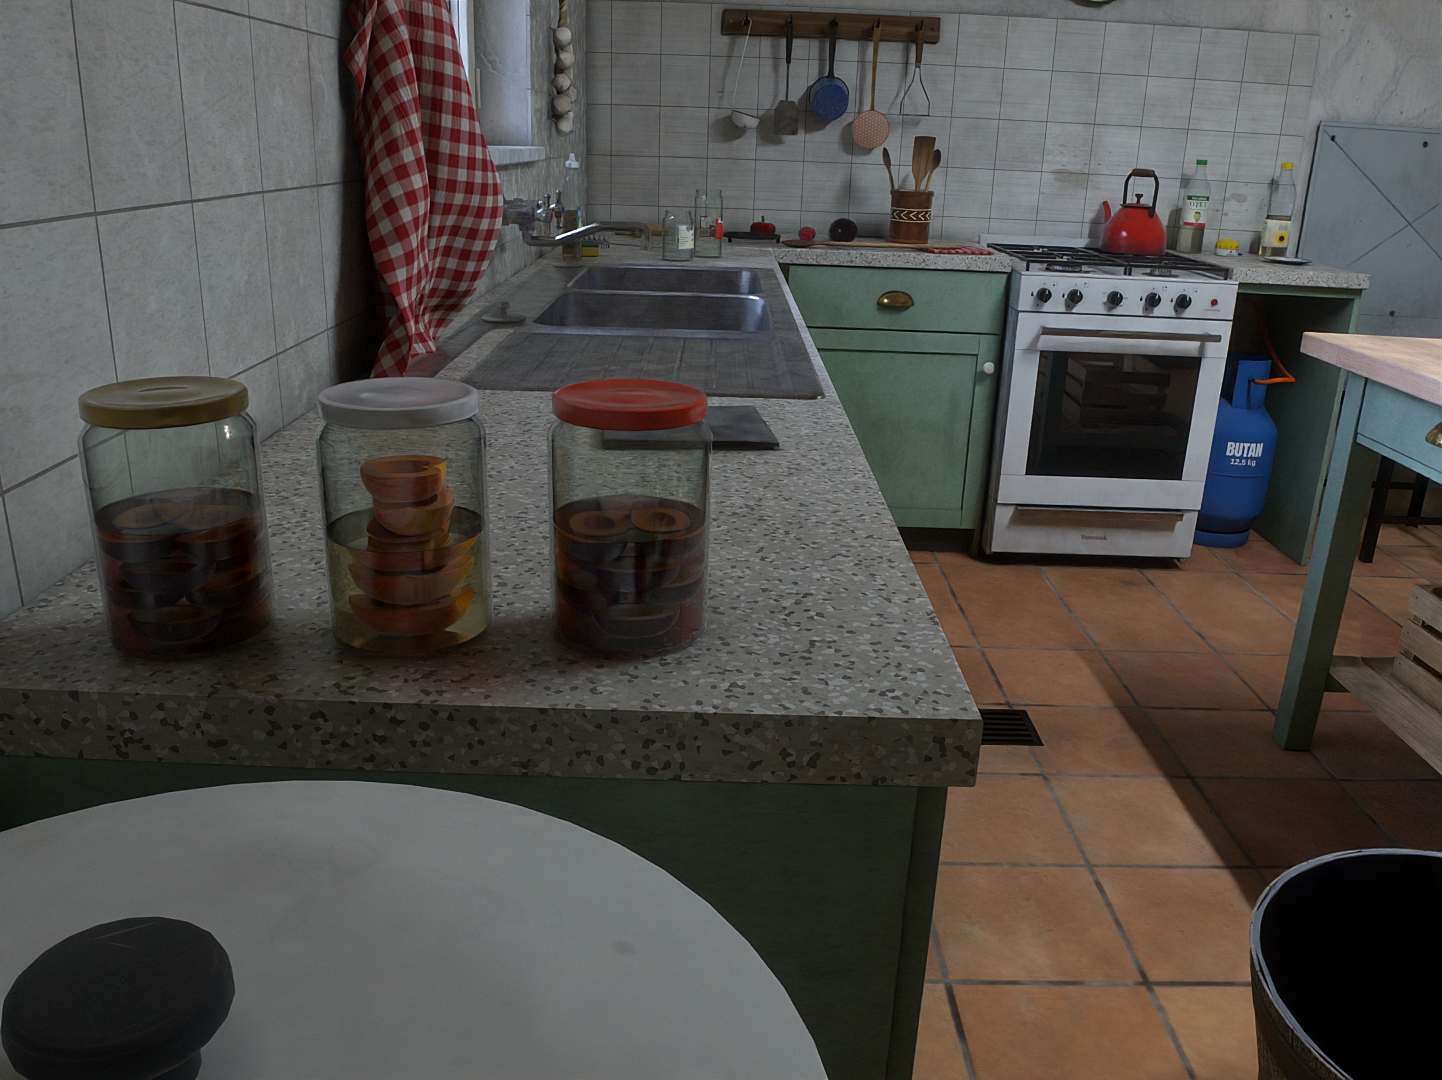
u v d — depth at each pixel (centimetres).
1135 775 224.4
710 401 126.3
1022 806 212.7
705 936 37.1
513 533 82.9
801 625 68.9
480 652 63.8
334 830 40.1
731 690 60.5
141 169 80.4
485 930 34.6
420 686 59.7
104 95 74.8
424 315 150.3
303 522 83.7
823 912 62.3
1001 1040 155.8
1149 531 329.2
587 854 41.0
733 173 355.2
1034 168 354.6
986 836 203.1
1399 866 141.7
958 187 356.6
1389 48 342.6
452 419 59.8
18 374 66.7
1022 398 314.9
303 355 115.1
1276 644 287.1
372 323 138.2
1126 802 214.8
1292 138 351.1
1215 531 356.3
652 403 61.4
